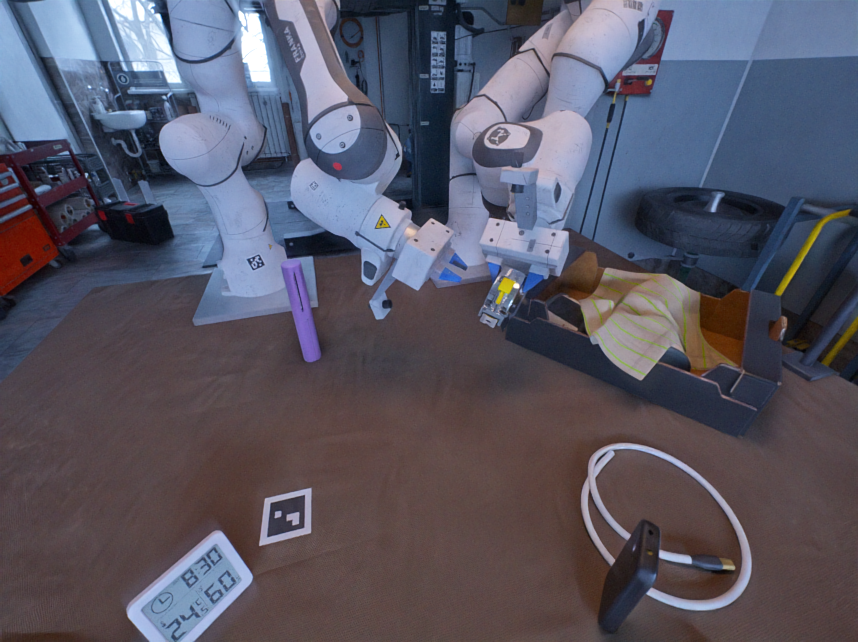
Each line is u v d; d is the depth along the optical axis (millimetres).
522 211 502
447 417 583
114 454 531
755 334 569
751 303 644
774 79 1831
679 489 478
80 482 495
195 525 446
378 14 3516
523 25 2733
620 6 559
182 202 4350
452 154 936
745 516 449
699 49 1811
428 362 695
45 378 668
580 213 2131
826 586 387
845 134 1621
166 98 4932
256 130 773
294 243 3087
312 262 1035
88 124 4192
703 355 667
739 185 2060
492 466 509
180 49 621
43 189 2950
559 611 371
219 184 721
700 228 1607
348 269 1034
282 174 5557
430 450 532
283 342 752
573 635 355
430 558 413
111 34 4651
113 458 525
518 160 431
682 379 556
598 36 560
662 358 591
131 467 513
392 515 454
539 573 399
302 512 457
